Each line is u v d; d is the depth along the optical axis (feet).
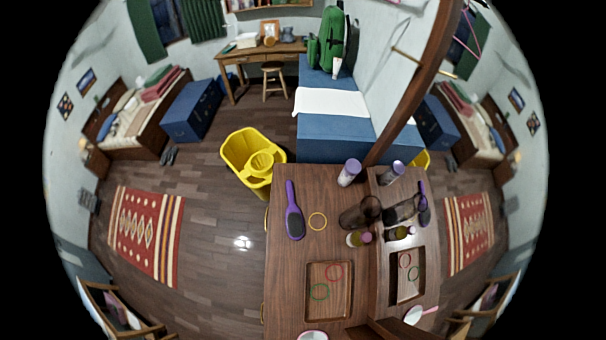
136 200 4.077
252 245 3.735
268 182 3.106
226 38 5.005
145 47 3.776
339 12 1.567
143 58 4.466
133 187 4.355
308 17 4.384
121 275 2.328
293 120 5.842
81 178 2.541
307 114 2.058
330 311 1.263
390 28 1.155
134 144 4.023
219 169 4.828
